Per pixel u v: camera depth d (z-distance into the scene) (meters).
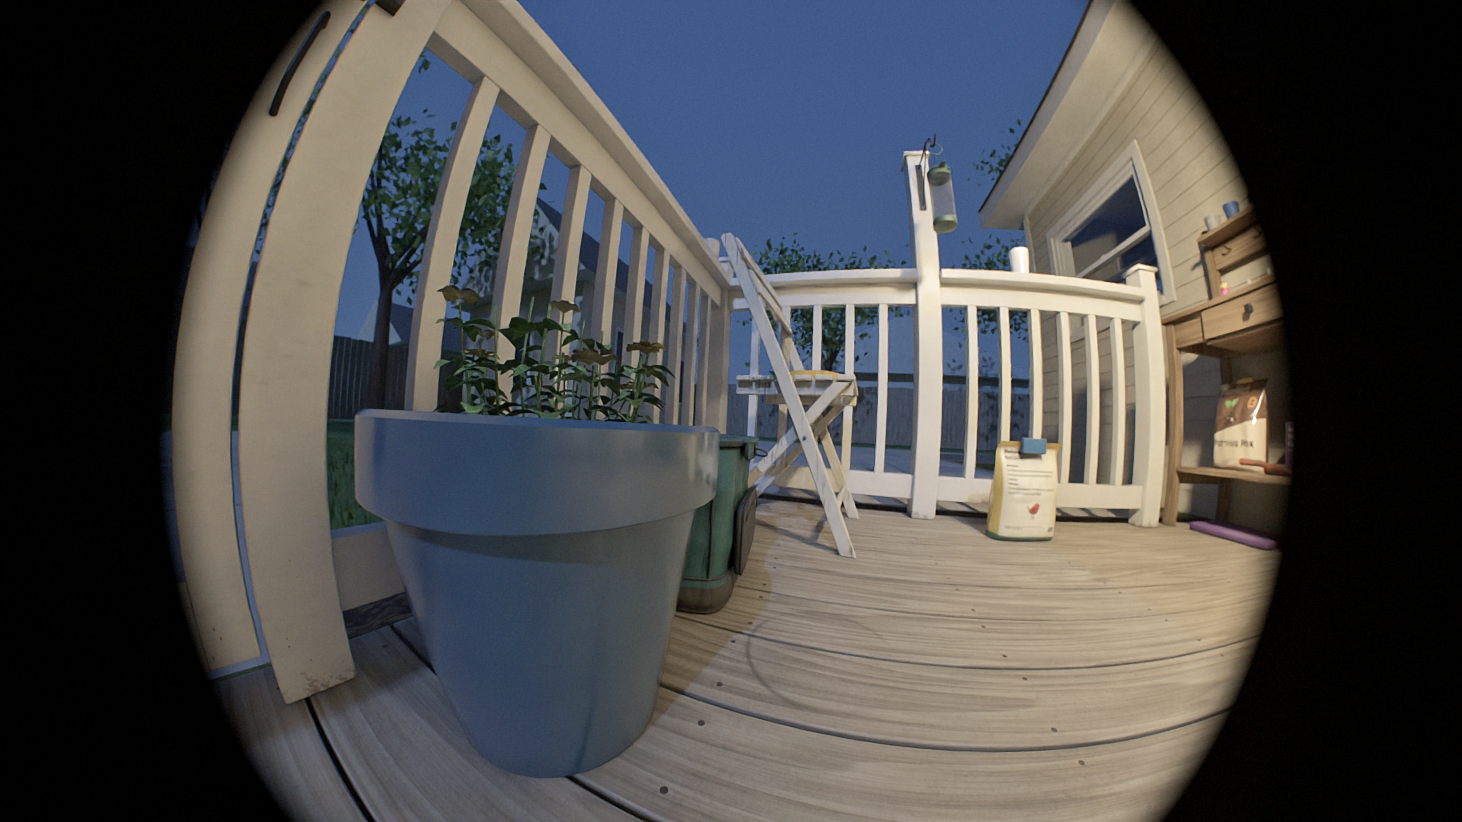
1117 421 0.888
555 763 0.202
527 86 0.408
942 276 1.083
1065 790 0.150
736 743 0.268
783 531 0.970
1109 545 0.704
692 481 0.232
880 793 0.205
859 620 0.491
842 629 0.468
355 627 0.300
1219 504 0.670
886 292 1.200
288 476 0.188
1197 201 0.661
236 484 0.581
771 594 0.581
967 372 1.118
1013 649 0.368
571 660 0.194
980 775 0.199
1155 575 0.465
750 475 0.910
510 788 0.185
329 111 0.159
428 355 0.352
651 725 0.282
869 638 0.441
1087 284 0.882
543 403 0.580
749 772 0.236
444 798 0.154
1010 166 2.080
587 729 0.211
